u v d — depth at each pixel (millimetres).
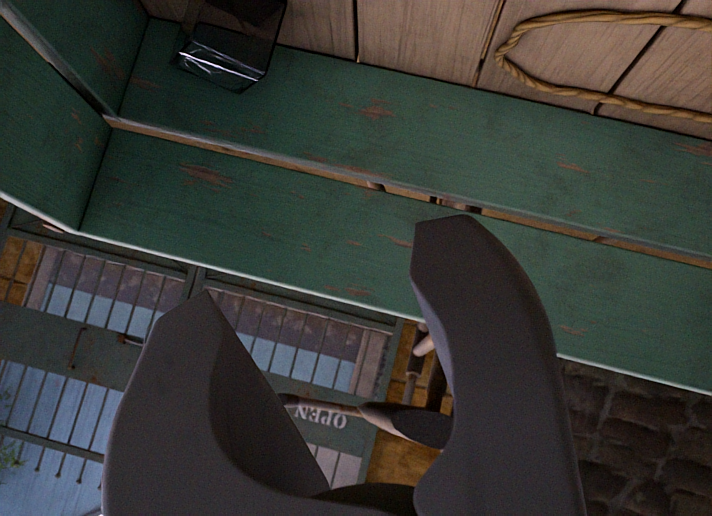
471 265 142
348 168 719
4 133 557
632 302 680
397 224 705
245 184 721
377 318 3392
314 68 741
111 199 725
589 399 3378
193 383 139
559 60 636
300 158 723
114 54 705
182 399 136
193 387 138
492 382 114
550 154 711
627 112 699
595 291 683
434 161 715
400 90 731
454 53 673
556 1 551
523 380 112
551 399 108
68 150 663
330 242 705
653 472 3311
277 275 702
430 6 604
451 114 724
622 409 3360
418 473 3299
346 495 120
